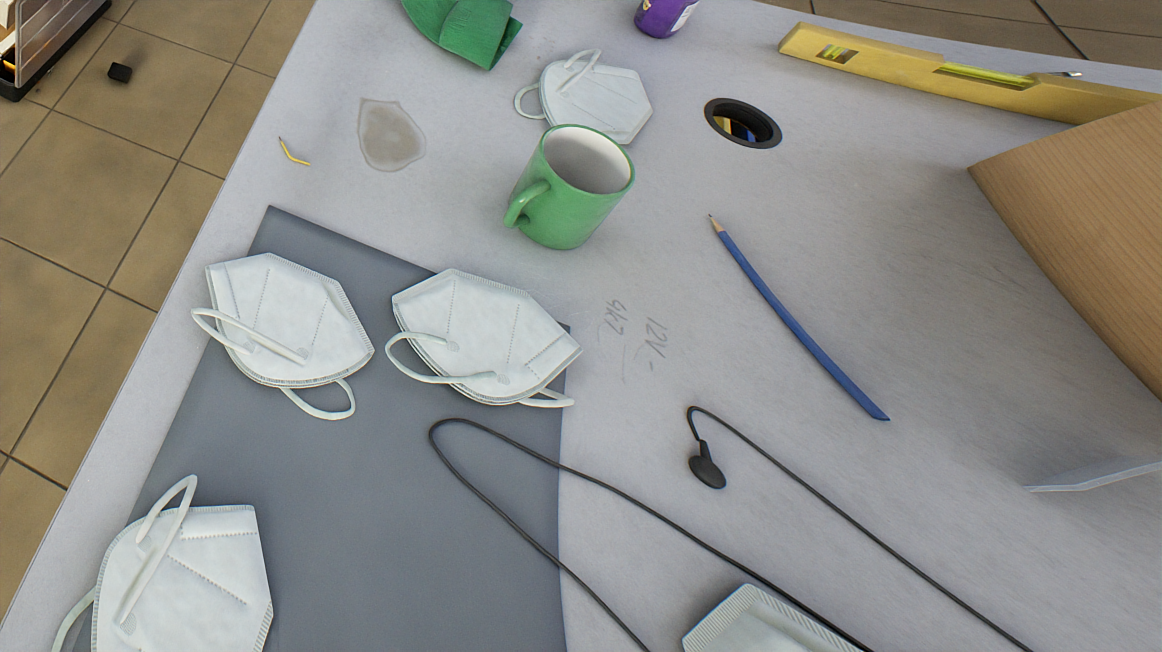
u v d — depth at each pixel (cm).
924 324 68.8
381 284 69.0
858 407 63.5
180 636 49.7
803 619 54.3
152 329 65.8
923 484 60.9
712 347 65.5
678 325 66.7
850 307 69.0
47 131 173.4
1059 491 62.3
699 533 56.5
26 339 138.8
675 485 58.2
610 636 52.4
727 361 64.7
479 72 88.5
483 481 57.4
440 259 71.1
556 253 71.6
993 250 74.4
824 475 60.0
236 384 62.4
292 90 86.0
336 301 67.1
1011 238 75.4
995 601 57.6
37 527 117.2
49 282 146.9
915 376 65.8
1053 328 70.1
